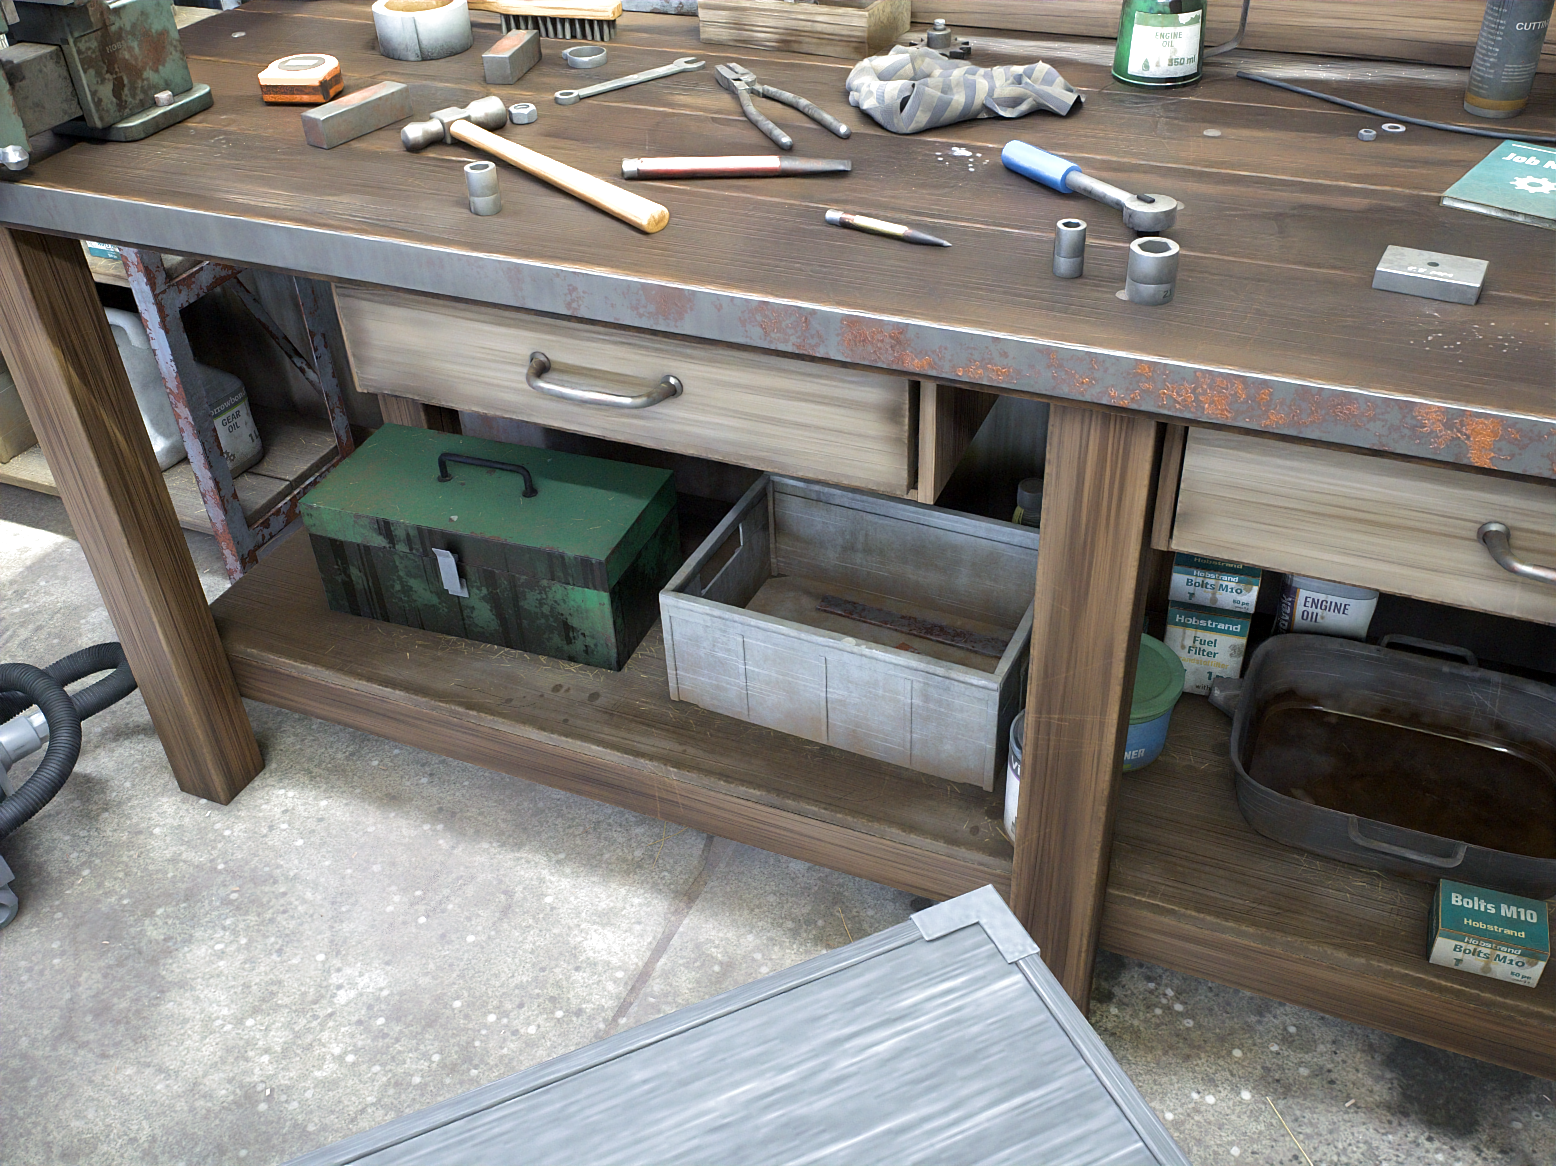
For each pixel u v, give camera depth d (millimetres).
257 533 2237
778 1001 896
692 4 1657
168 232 1275
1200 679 1675
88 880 1815
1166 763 1601
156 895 1791
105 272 1967
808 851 1614
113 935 1742
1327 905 1434
